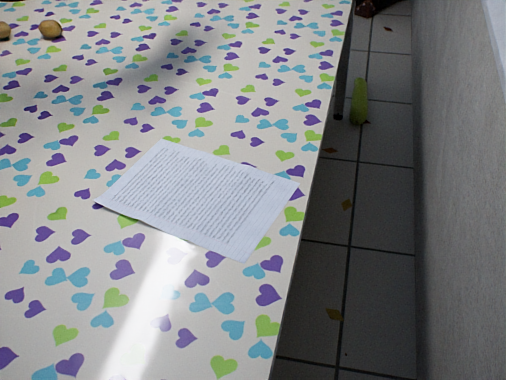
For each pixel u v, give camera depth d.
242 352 0.756
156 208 0.965
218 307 0.812
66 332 0.784
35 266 0.874
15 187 1.015
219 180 1.020
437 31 1.967
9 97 1.240
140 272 0.862
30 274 0.863
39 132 1.140
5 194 1.001
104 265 0.874
